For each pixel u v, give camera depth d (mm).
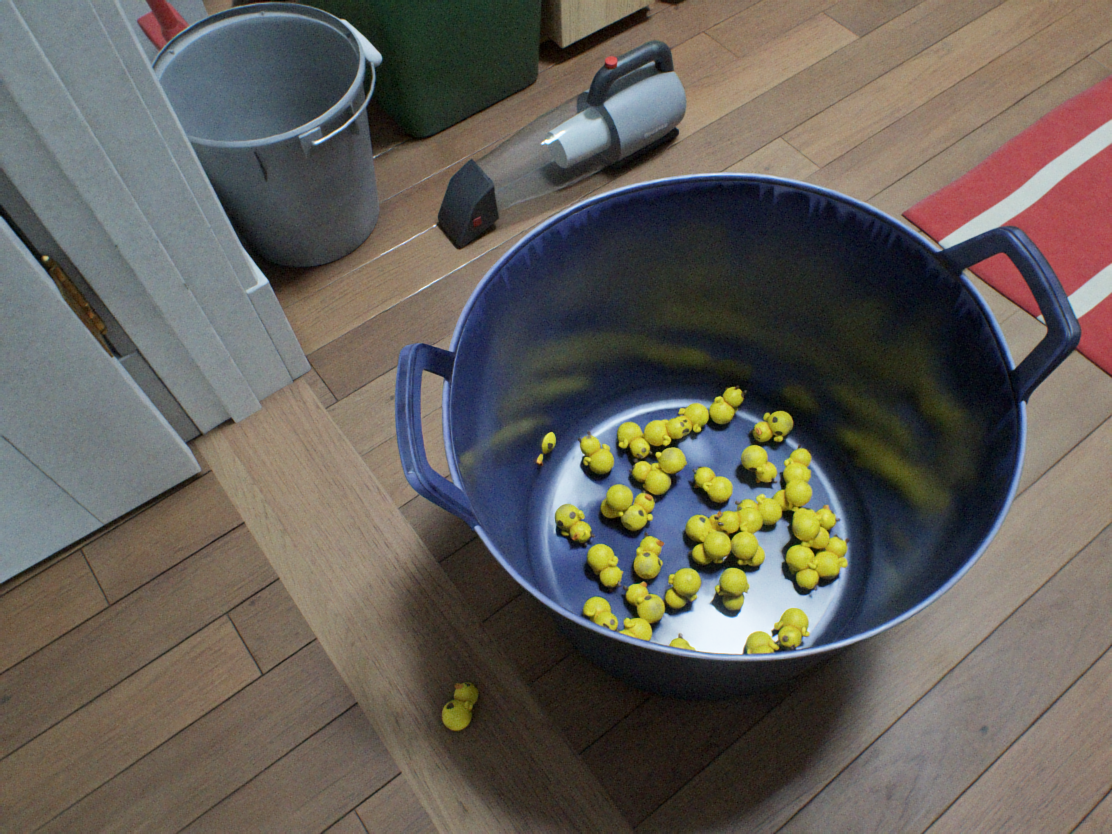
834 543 936
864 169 1262
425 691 893
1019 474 665
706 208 857
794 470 981
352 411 1068
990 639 915
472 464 754
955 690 890
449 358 719
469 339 762
